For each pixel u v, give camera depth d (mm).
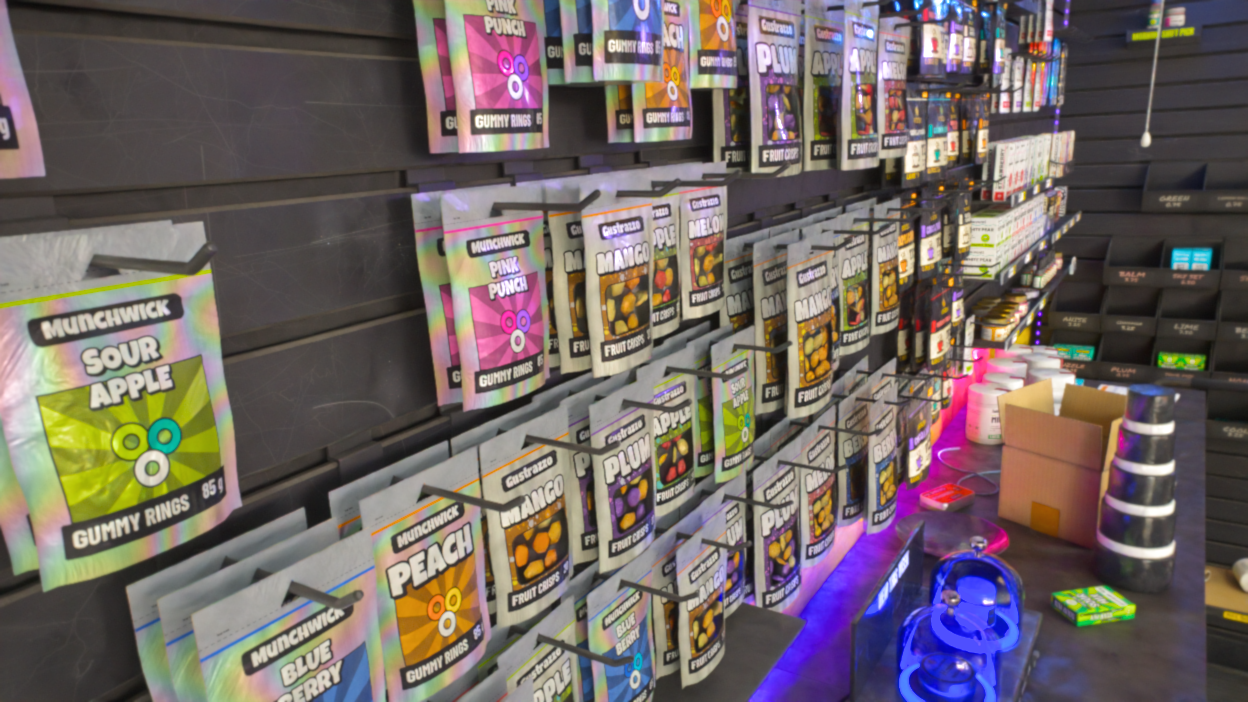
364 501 461
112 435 341
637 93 644
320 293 487
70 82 372
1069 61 2786
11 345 316
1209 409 2807
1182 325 2653
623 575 689
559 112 652
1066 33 2280
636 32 562
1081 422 1403
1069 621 1241
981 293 2122
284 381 473
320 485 501
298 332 497
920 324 1417
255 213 449
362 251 509
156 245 357
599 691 677
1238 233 2662
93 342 337
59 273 327
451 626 515
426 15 500
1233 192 2508
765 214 1006
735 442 791
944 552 1435
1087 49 2753
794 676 1140
